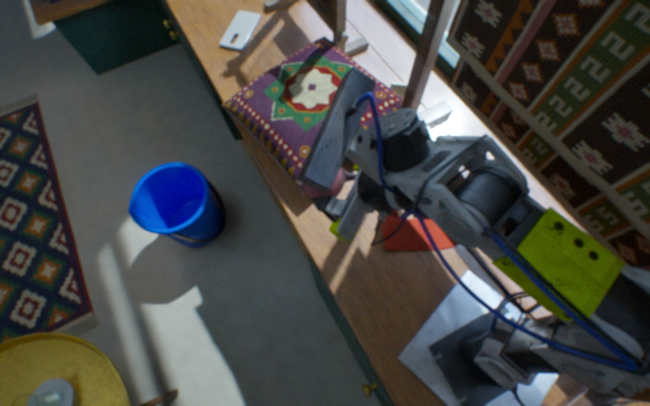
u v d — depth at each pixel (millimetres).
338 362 1163
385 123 353
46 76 1743
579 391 605
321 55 832
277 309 1240
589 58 355
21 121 1622
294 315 1230
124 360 1181
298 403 1115
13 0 2000
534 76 421
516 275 306
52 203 1437
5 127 1609
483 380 589
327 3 904
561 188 530
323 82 783
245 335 1206
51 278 1303
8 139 1580
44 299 1271
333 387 1132
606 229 493
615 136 369
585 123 393
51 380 775
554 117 424
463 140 333
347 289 703
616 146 374
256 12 1060
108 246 1355
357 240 746
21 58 1800
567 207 534
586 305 275
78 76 1738
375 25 1023
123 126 1599
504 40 438
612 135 372
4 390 782
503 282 701
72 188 1468
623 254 487
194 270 1307
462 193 309
